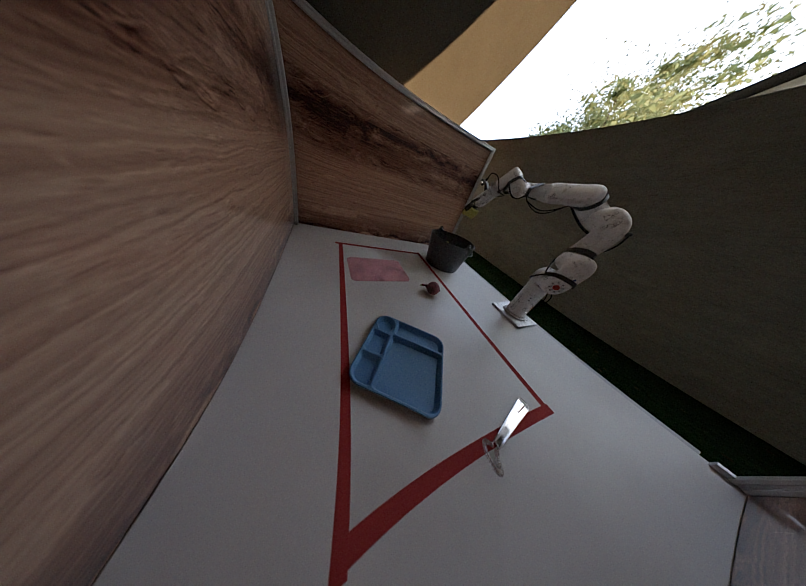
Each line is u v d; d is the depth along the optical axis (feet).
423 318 2.419
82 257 0.574
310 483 1.057
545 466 1.507
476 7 12.685
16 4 0.546
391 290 2.727
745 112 7.728
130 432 0.781
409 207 4.362
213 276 1.046
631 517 1.510
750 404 7.268
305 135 2.987
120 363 0.686
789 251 6.951
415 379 1.661
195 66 1.004
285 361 1.467
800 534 1.663
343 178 3.494
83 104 0.598
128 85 0.703
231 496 0.991
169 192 0.784
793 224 6.965
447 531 1.097
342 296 2.274
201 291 0.967
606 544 1.345
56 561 0.723
